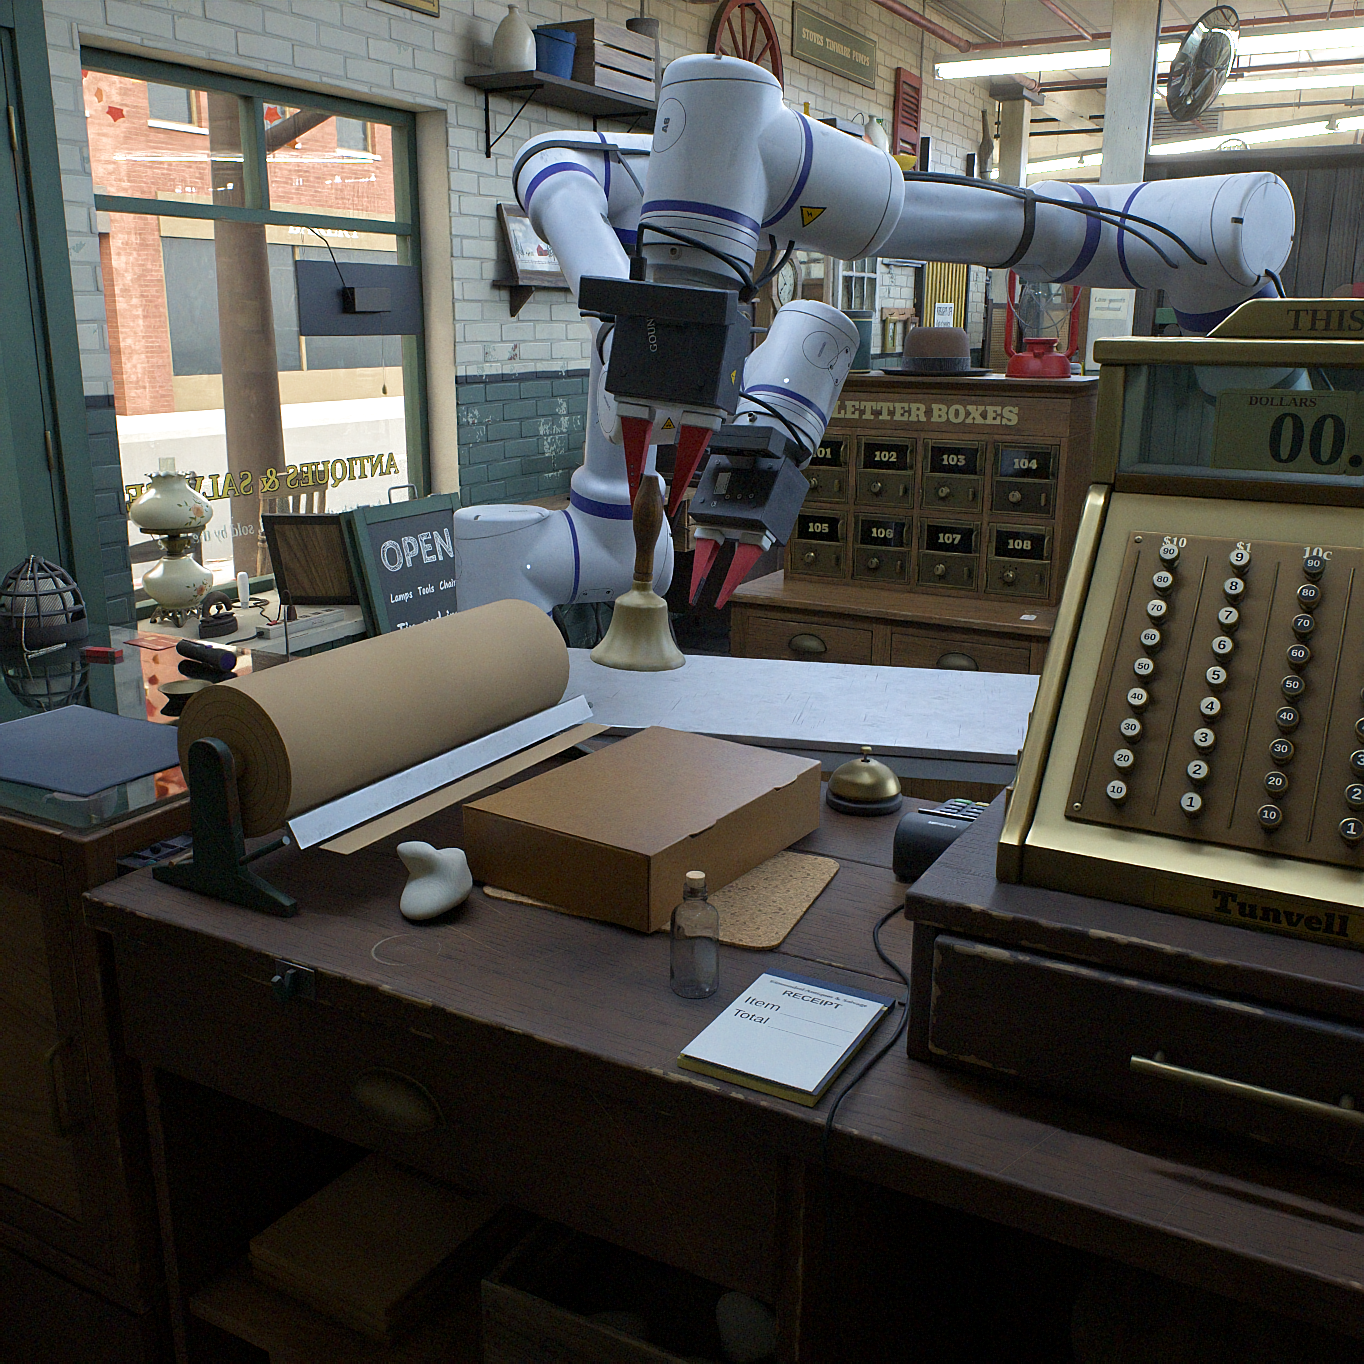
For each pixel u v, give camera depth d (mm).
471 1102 1085
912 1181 881
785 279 6964
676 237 1037
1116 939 880
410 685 1363
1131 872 923
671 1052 993
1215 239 1426
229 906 1236
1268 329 1025
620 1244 1040
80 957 1307
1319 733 919
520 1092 1056
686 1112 962
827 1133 899
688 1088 956
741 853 1289
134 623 3809
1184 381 3050
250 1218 1470
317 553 4098
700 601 5939
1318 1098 827
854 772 1476
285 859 1344
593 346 2085
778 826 1345
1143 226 1492
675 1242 1012
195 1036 1246
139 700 3861
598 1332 1187
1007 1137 891
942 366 3140
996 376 3145
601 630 5284
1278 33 6432
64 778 1405
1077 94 11100
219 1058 1235
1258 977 840
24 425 3428
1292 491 1006
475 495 5105
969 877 973
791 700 2135
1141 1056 877
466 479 5045
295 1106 1197
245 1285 1421
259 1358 1512
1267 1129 847
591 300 1054
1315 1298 766
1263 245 1440
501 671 1485
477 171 4868
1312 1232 798
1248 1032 839
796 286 7052
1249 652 964
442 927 1196
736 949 1156
